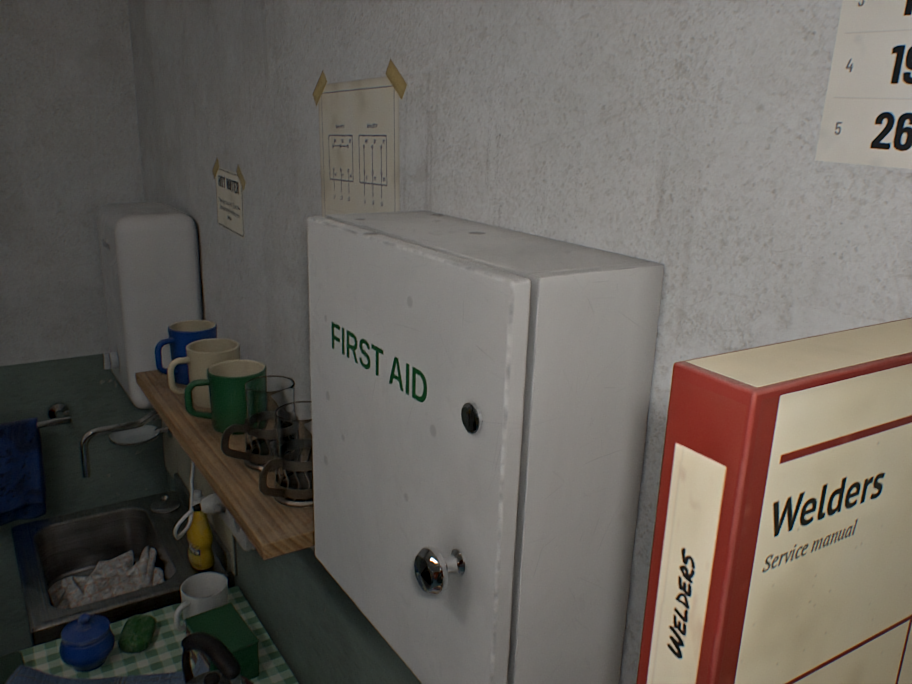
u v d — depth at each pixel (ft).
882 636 1.068
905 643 1.114
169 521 5.990
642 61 1.725
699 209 1.646
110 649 4.466
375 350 2.062
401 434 2.000
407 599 2.097
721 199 1.596
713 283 1.640
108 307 5.322
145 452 6.804
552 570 1.792
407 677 3.191
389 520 2.128
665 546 0.903
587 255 1.812
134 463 6.776
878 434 0.918
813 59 1.392
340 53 2.972
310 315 2.422
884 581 1.027
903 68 1.262
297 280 3.656
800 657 0.959
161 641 4.705
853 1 1.315
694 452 0.847
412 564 2.044
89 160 5.981
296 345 3.779
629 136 1.786
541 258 1.753
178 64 4.902
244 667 4.361
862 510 0.946
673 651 0.913
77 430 6.443
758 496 0.819
